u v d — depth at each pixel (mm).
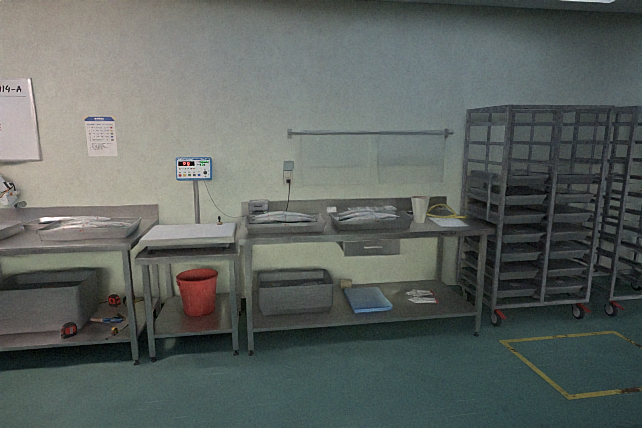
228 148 3375
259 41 3256
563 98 3758
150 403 2410
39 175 3190
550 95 3732
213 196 3430
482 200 3784
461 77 3570
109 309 3217
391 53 3436
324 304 3123
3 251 2506
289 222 3042
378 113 3515
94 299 3092
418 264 3847
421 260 3844
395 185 3663
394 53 3440
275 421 2256
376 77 3454
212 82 3259
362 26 3358
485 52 3561
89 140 3196
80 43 3062
